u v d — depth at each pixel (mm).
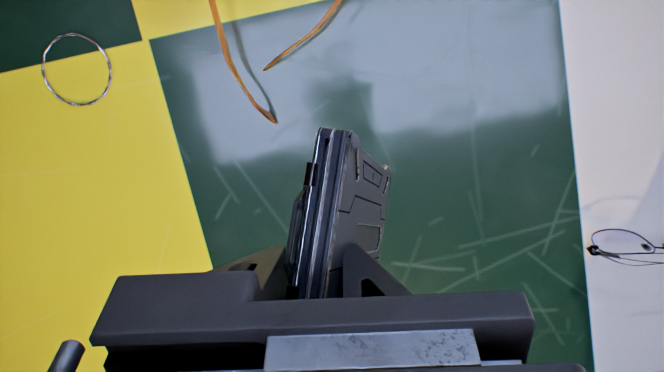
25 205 534
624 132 500
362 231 182
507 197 519
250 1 480
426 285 544
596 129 500
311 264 140
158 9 483
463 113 500
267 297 125
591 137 502
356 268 148
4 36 493
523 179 514
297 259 141
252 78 497
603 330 552
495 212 523
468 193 519
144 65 496
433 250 534
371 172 179
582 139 503
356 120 504
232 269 139
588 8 473
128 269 549
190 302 107
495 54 485
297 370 95
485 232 528
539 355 561
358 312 102
